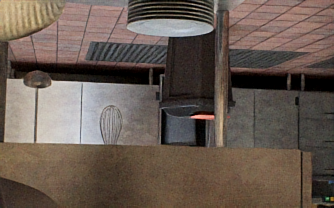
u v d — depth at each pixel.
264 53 4.461
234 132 5.382
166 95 3.798
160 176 1.252
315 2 2.984
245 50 4.347
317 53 4.458
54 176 1.216
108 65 5.305
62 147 1.222
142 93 5.265
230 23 3.485
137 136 5.235
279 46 4.198
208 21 1.636
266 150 1.294
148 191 1.246
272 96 5.461
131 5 1.663
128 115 5.233
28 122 5.089
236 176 1.279
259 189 1.286
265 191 1.288
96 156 1.233
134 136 5.230
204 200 1.265
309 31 3.674
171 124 5.397
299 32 3.707
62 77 5.927
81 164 1.227
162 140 5.550
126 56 4.741
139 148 1.248
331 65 5.005
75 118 5.156
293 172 1.301
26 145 1.211
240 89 5.416
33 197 0.130
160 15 1.581
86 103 5.179
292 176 1.300
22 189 0.130
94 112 5.185
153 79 5.681
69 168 1.222
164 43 4.168
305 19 3.359
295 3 3.009
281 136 5.453
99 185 1.230
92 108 5.185
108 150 1.237
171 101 3.719
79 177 1.224
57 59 5.037
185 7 1.583
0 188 0.091
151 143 5.252
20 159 1.208
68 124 5.143
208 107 3.558
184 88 3.676
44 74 1.901
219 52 1.902
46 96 5.127
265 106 5.445
